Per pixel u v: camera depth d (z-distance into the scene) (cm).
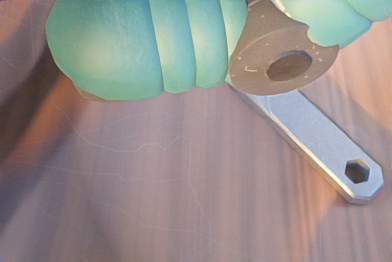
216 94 10.9
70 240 8.2
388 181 10.8
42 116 9.4
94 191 8.8
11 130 9.1
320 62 5.1
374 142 11.4
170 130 10.0
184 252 8.7
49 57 10.2
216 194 9.5
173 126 10.1
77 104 9.8
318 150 10.1
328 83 12.1
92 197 8.7
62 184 8.7
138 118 10.0
